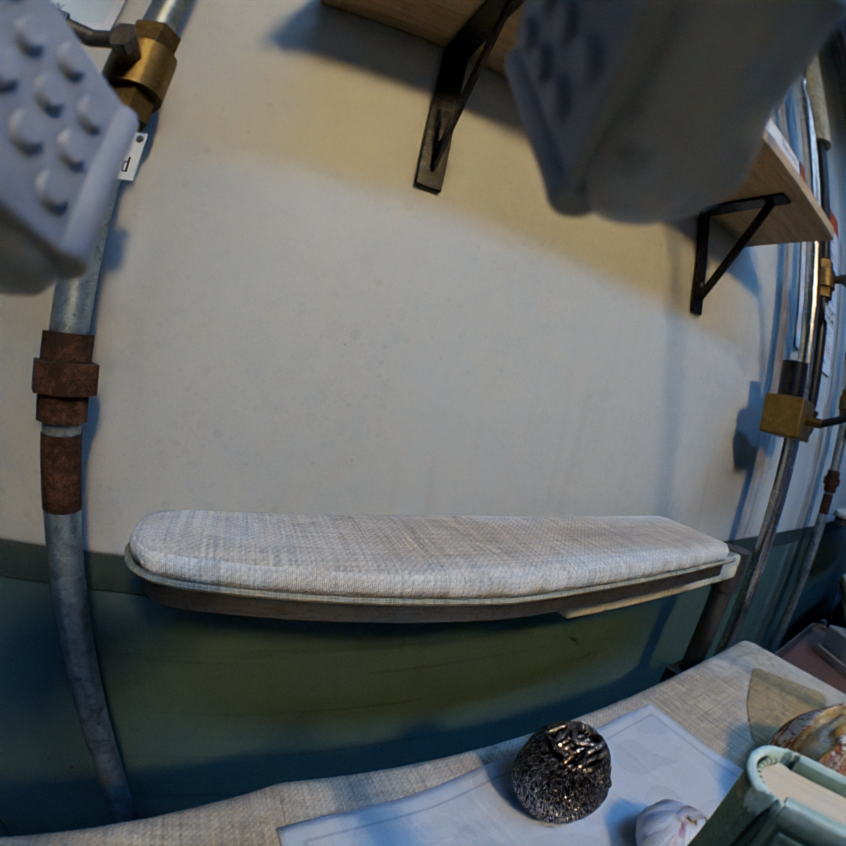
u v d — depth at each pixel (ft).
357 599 0.687
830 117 2.243
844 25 2.087
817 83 1.497
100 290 0.796
